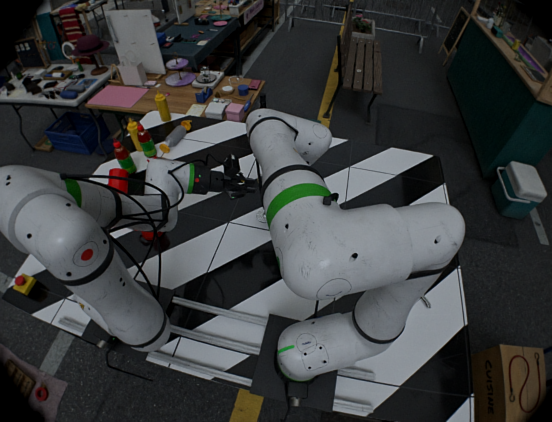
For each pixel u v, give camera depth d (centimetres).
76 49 202.5
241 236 115.4
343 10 566.9
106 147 258.6
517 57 222.1
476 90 288.5
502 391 105.6
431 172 143.6
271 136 59.6
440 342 91.3
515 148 222.9
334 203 42.8
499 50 242.8
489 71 263.2
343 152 150.5
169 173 83.6
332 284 35.7
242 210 123.8
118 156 124.4
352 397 81.0
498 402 105.5
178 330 90.0
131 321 56.6
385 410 78.6
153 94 194.0
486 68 270.0
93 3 362.2
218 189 94.2
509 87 225.0
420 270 42.2
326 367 64.9
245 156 145.9
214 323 93.6
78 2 370.7
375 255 36.0
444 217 39.9
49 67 228.8
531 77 202.5
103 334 80.3
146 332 61.6
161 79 208.0
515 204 214.8
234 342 88.2
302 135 70.5
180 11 268.9
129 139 152.1
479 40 290.1
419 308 98.9
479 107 277.7
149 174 83.6
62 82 208.4
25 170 43.6
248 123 69.2
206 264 107.1
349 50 318.6
